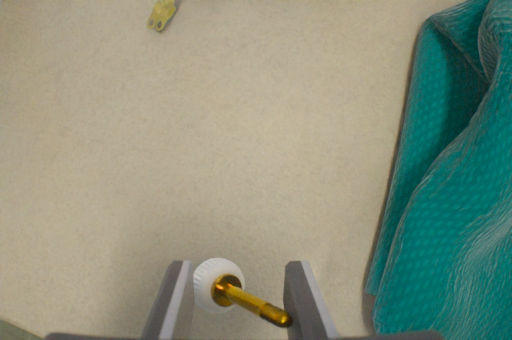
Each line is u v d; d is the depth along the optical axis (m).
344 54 0.296
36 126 0.284
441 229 0.226
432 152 0.260
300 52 0.296
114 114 0.286
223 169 0.281
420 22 0.303
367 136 0.287
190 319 0.131
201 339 0.263
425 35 0.286
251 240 0.274
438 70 0.272
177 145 0.283
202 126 0.286
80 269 0.269
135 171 0.280
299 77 0.293
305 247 0.274
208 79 0.291
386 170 0.283
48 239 0.271
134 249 0.272
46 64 0.292
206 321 0.265
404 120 0.280
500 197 0.207
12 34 0.296
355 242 0.275
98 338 0.074
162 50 0.294
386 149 0.286
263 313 0.121
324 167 0.283
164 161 0.281
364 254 0.274
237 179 0.280
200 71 0.292
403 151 0.271
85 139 0.283
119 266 0.270
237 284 0.148
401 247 0.240
